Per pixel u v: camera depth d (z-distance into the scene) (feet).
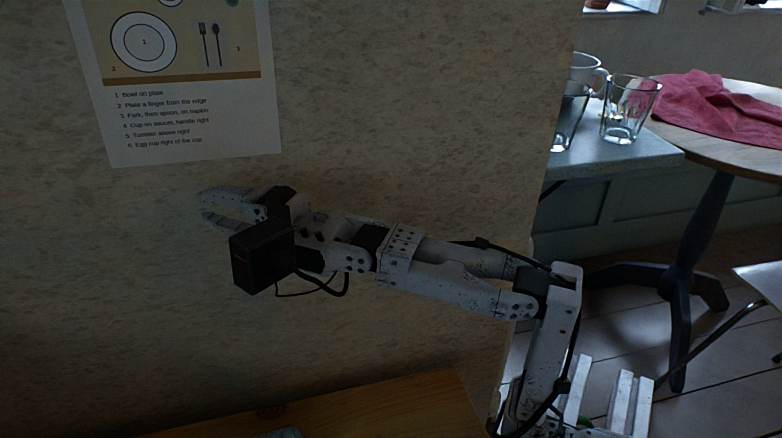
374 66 1.604
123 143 1.494
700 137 3.919
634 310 5.791
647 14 6.470
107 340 1.866
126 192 1.586
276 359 2.178
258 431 1.975
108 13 1.308
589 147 2.377
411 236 1.406
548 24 1.704
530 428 1.384
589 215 6.180
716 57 7.336
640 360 5.190
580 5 1.701
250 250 1.147
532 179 2.056
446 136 1.824
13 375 1.827
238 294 1.930
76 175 1.513
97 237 1.638
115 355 1.914
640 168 2.347
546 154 2.007
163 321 1.895
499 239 2.185
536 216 5.921
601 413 4.652
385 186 1.862
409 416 2.061
